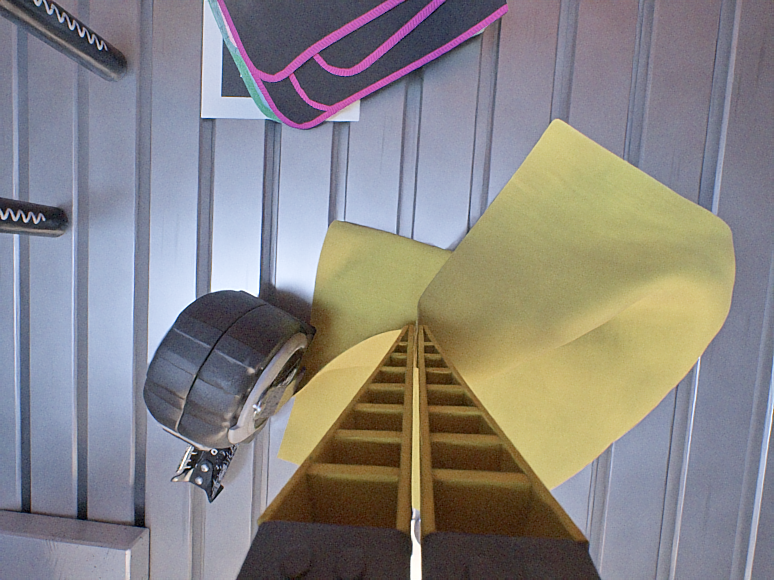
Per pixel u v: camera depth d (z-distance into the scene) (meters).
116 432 0.219
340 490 0.066
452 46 0.177
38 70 0.210
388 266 0.178
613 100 0.185
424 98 0.192
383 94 0.194
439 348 0.123
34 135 0.212
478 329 0.161
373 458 0.077
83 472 0.230
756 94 0.179
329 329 0.201
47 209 0.203
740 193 0.182
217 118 0.202
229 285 0.208
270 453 0.212
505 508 0.064
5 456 0.227
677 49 0.181
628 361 0.179
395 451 0.075
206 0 0.199
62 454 0.223
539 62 0.187
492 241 0.184
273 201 0.215
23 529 0.213
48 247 0.216
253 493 0.215
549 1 0.184
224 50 0.199
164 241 0.209
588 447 0.185
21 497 0.230
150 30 0.212
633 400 0.178
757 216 0.182
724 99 0.182
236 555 0.218
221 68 0.200
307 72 0.178
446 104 0.192
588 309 0.156
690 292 0.157
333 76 0.179
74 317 0.218
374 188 0.198
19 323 0.222
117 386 0.218
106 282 0.214
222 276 0.208
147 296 0.223
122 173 0.209
